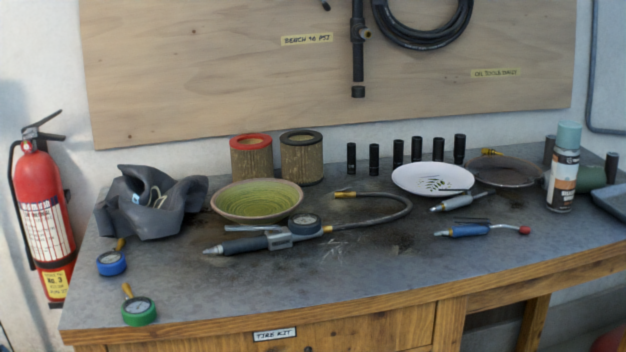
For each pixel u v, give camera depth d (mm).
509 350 1902
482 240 1036
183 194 1135
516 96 1504
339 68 1358
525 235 1044
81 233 1377
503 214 1135
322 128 1428
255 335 885
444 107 1464
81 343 798
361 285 911
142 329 813
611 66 1571
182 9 1215
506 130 1560
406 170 1343
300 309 863
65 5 1152
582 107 1599
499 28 1414
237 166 1277
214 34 1256
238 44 1279
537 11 1419
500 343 1871
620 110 1645
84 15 1158
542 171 1353
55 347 1488
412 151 1382
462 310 972
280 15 1275
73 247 1287
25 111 1220
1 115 1205
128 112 1274
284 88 1346
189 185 1182
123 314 794
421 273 938
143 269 961
